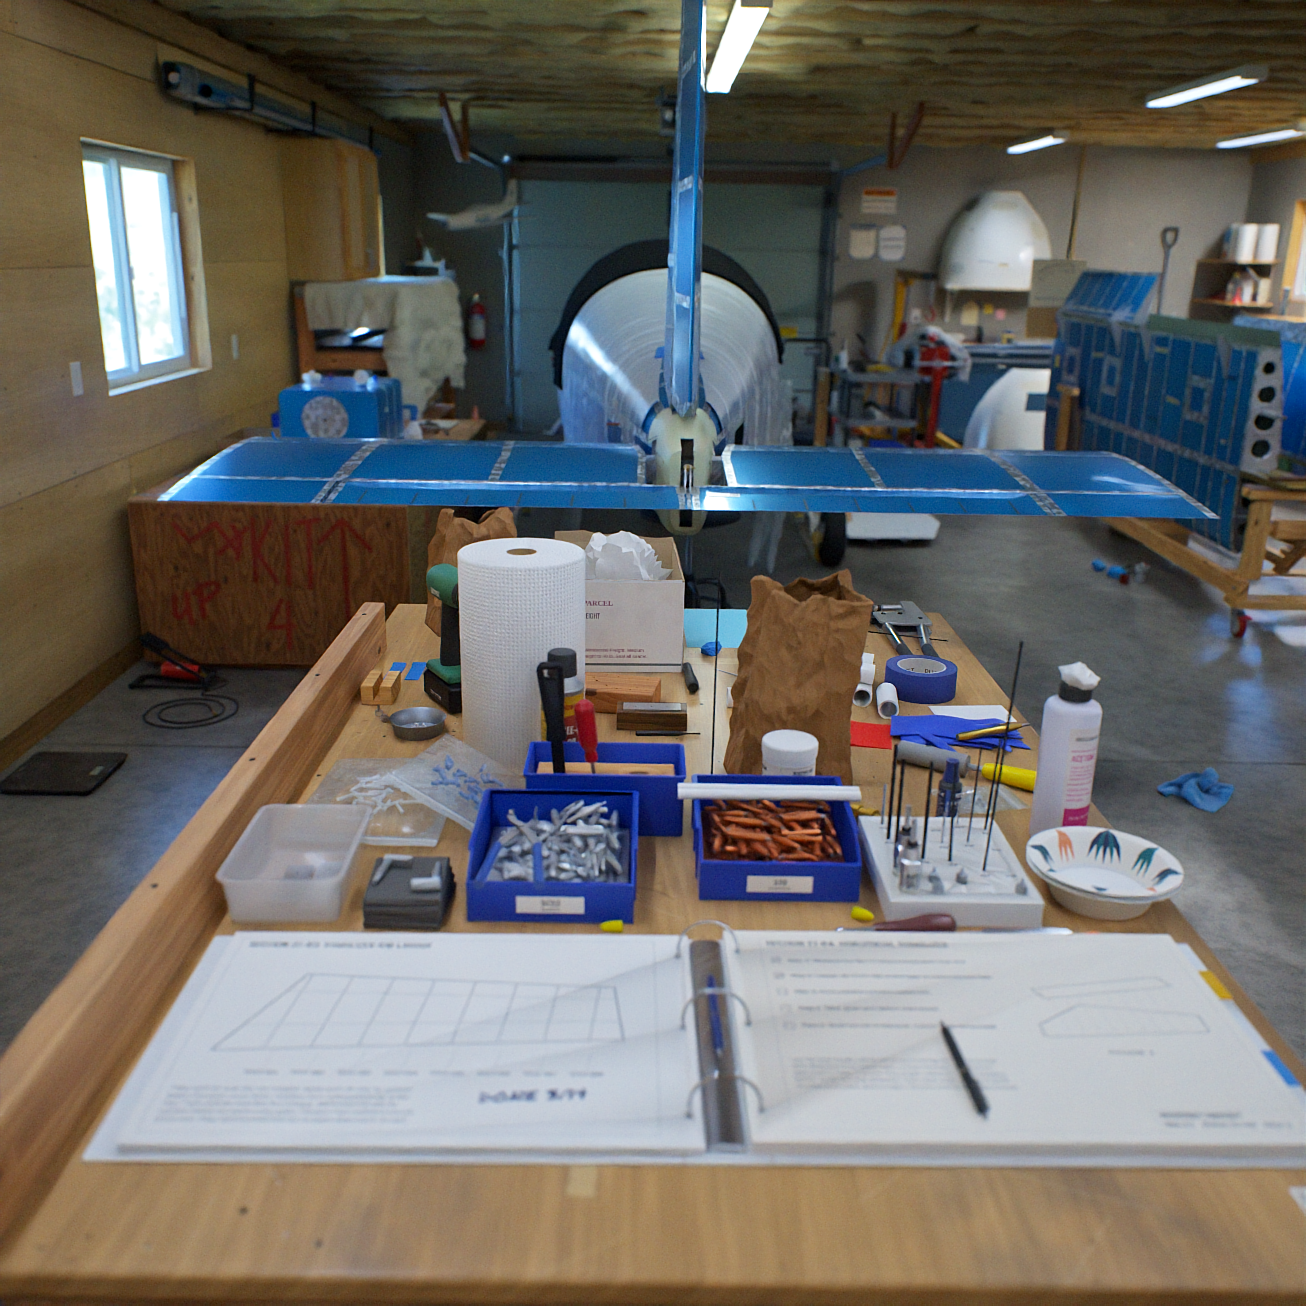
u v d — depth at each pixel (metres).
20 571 4.047
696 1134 1.034
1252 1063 1.128
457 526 2.344
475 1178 0.997
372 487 2.949
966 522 7.888
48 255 4.201
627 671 2.194
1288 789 3.994
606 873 1.442
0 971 2.877
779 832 1.513
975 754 1.862
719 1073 1.113
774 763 1.615
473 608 1.707
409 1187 0.987
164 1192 0.977
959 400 10.709
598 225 10.755
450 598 1.933
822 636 1.668
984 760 1.840
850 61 6.223
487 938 1.321
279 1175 0.997
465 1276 0.904
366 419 5.265
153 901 1.230
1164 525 6.760
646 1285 0.903
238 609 4.824
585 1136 1.029
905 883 1.389
